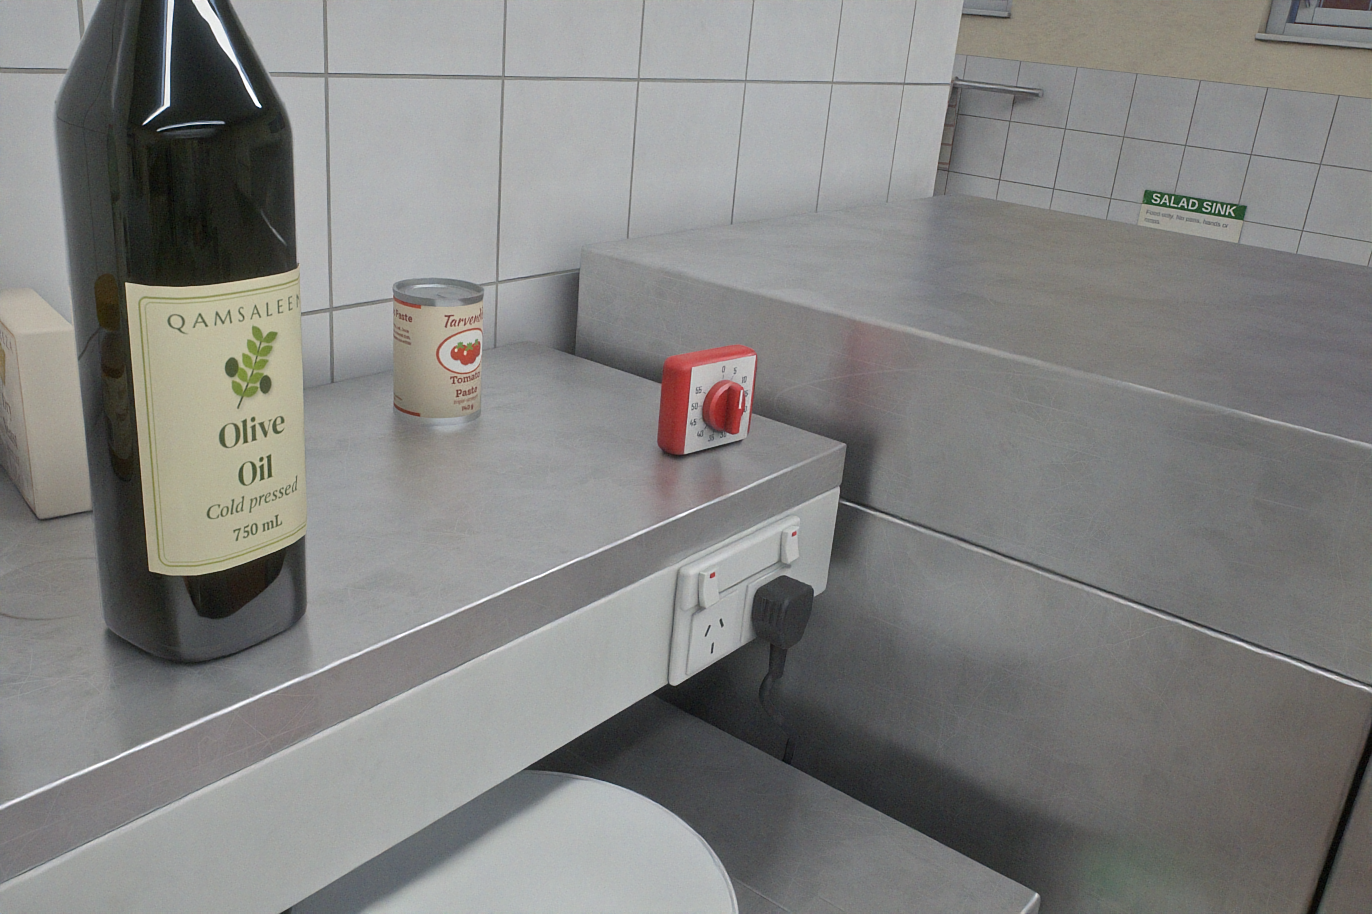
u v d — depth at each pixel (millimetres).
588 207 965
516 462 704
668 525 646
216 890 468
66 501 582
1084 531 724
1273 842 696
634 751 852
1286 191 2733
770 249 975
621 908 696
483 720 569
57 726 428
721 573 688
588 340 942
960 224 1189
